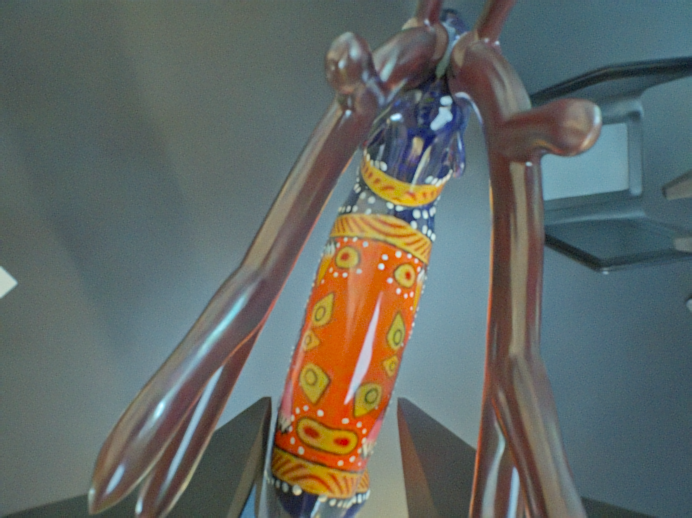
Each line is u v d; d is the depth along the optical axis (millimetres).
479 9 335
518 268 57
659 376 399
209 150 320
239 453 98
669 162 373
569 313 378
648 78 265
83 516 76
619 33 353
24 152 303
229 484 86
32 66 297
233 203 327
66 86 302
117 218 317
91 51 301
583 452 398
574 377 387
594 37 350
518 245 58
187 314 333
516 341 54
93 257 318
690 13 359
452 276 359
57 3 295
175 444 51
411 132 99
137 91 308
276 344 346
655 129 368
